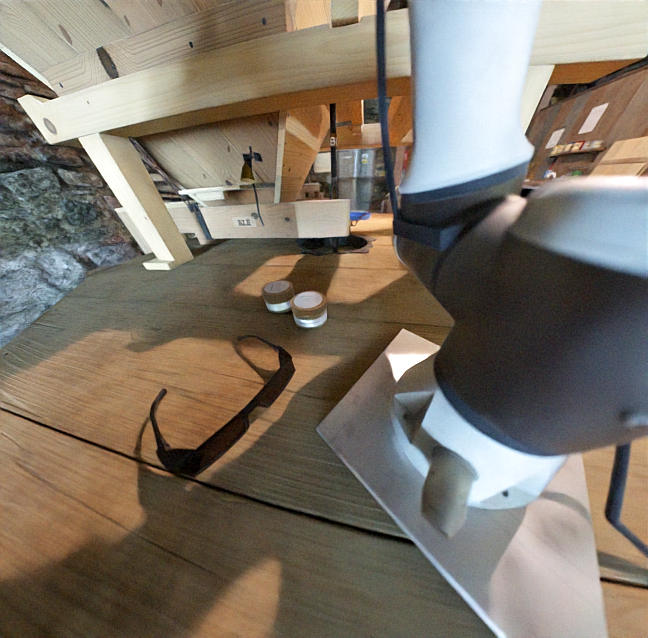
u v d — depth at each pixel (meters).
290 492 0.140
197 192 0.515
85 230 1.118
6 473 0.149
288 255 0.638
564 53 0.218
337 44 0.251
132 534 0.121
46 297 0.974
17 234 0.862
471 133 0.096
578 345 0.053
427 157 0.114
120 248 1.297
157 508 0.133
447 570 0.100
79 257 1.095
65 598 0.098
